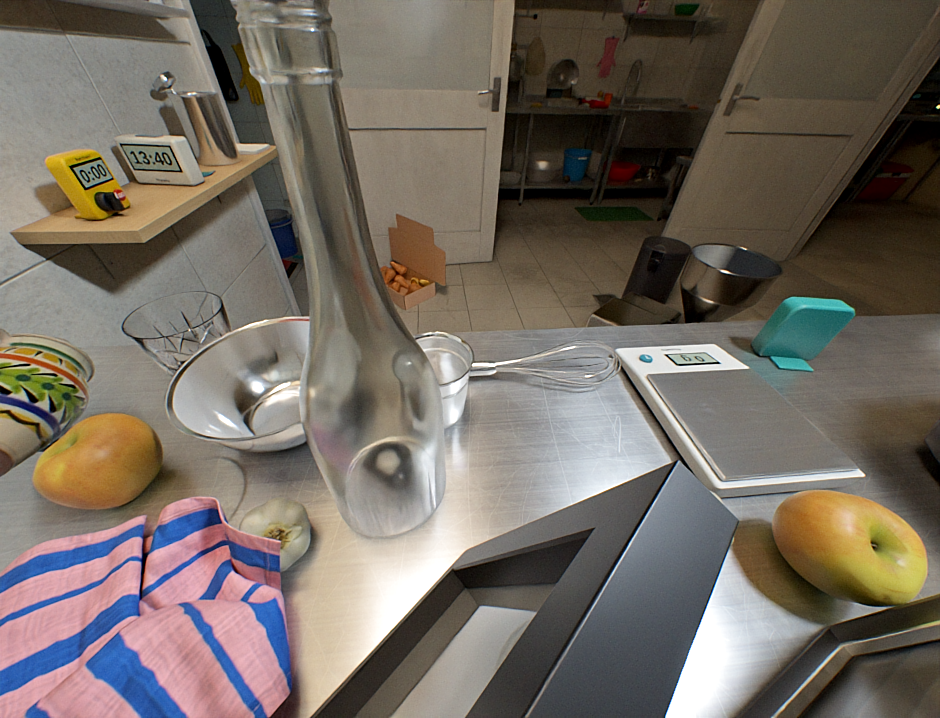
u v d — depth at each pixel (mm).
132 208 523
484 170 2099
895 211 3723
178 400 283
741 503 288
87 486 237
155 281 679
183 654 179
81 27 553
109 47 601
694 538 72
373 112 1800
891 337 477
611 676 55
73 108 535
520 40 3144
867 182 3859
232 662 177
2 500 275
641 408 366
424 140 1942
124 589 212
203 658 178
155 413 346
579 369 411
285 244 2447
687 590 65
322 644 212
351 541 258
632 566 65
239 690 170
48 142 497
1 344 281
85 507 247
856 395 389
